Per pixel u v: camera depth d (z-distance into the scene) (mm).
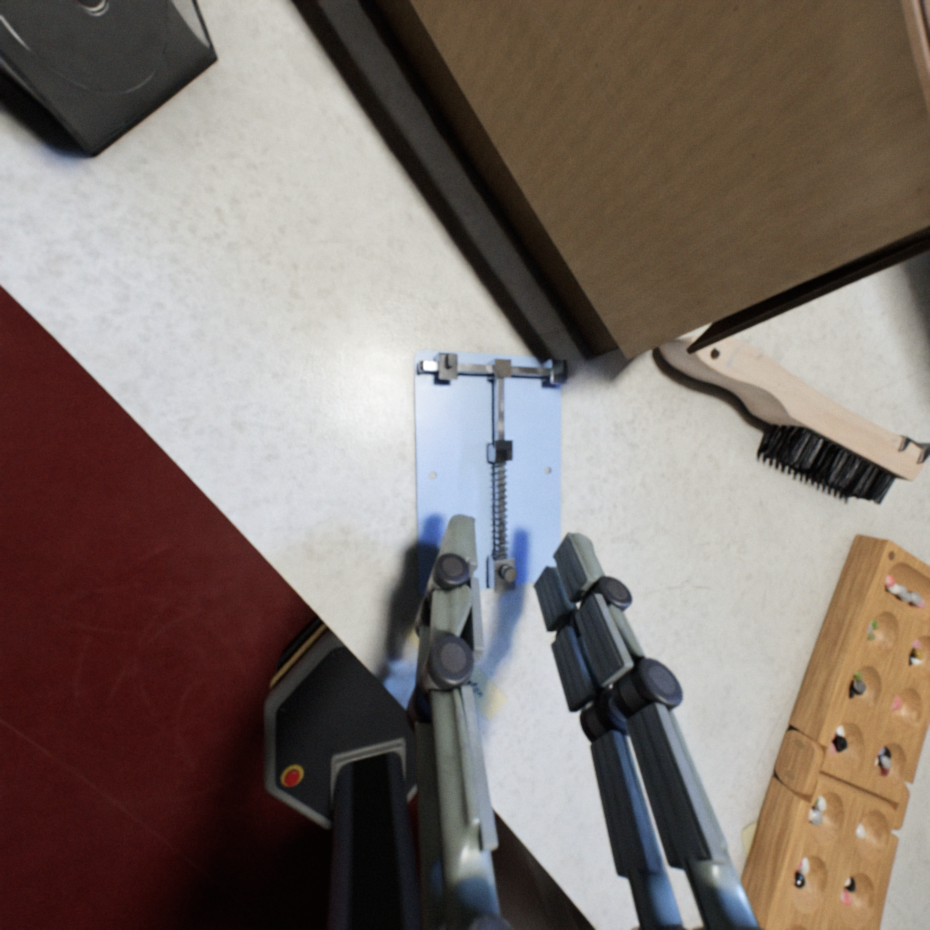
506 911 1094
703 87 103
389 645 200
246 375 173
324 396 184
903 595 318
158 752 950
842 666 289
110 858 935
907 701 323
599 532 238
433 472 203
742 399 263
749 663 285
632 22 103
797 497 293
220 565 968
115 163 155
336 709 822
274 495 179
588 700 137
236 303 170
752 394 250
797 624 300
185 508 939
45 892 904
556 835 239
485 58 128
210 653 972
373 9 182
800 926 286
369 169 185
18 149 147
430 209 195
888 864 310
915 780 350
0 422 830
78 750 903
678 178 117
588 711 139
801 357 286
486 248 205
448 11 126
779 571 291
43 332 843
